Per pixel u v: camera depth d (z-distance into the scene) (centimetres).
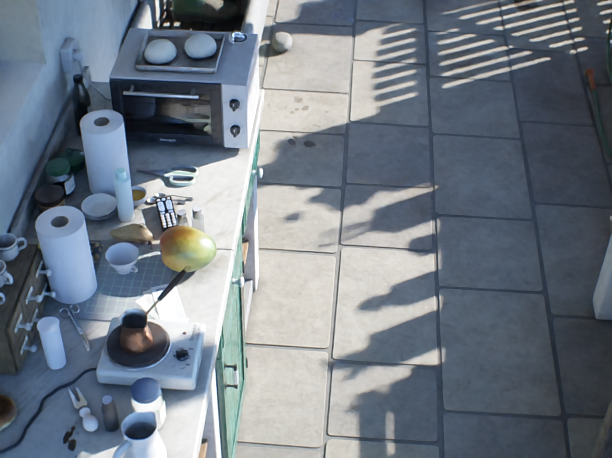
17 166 275.5
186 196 291.1
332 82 500.1
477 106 486.4
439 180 441.2
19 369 237.6
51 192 279.6
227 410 290.0
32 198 282.2
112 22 371.7
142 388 221.1
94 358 243.0
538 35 541.2
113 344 237.5
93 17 344.0
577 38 540.1
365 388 350.6
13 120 273.0
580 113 484.2
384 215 422.3
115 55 379.9
